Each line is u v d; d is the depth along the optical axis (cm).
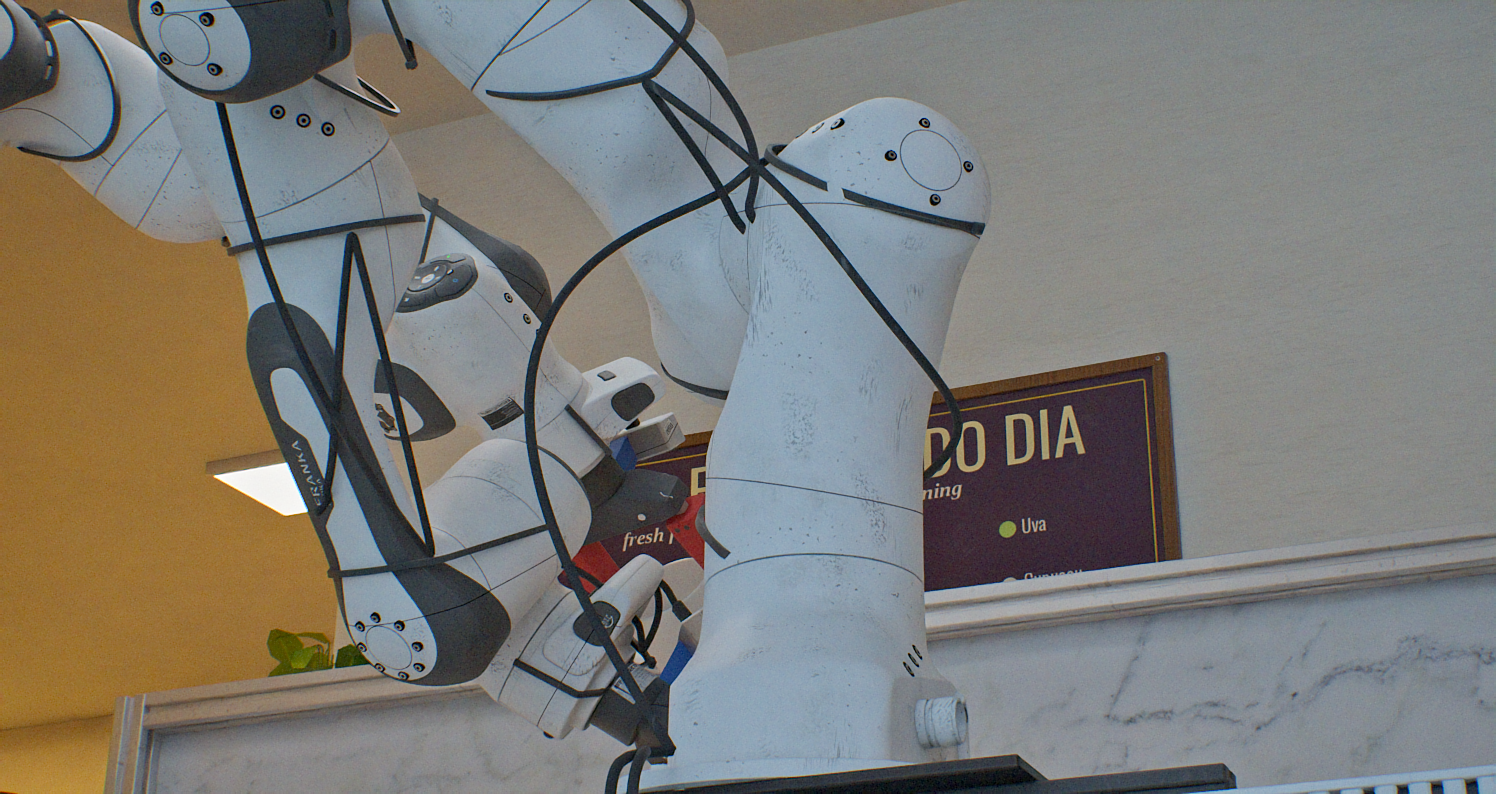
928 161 122.5
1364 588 235.3
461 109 414.8
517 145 410.3
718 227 131.7
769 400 123.8
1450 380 326.9
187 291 478.1
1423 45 348.5
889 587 120.5
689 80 127.8
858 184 121.7
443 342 174.0
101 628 666.0
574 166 129.4
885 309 120.7
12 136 177.8
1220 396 339.6
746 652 112.6
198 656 688.6
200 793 276.0
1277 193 348.6
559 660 155.3
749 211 127.0
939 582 344.7
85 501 580.1
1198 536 332.7
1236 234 348.6
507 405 176.5
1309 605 236.6
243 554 613.2
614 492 182.6
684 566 190.2
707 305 131.9
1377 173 343.4
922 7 386.1
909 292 123.6
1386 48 350.7
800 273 123.7
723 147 134.1
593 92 126.0
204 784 276.2
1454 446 323.1
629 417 180.5
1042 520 342.0
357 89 142.5
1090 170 362.7
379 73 404.3
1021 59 375.7
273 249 141.3
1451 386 326.6
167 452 552.6
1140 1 371.0
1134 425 342.1
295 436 143.0
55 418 535.0
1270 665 235.7
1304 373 335.9
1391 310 334.4
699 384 137.4
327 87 139.5
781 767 105.5
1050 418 347.9
